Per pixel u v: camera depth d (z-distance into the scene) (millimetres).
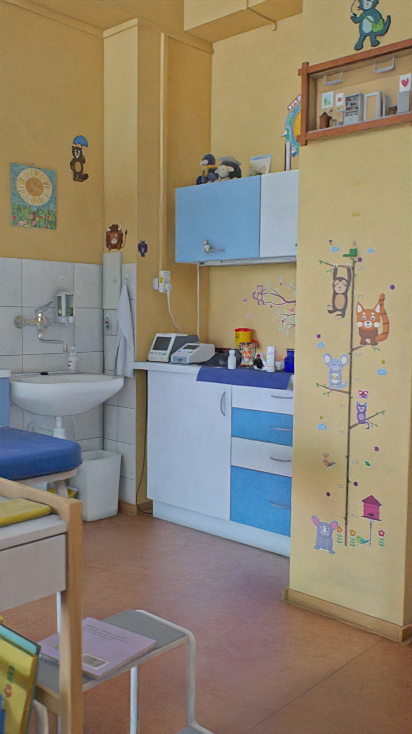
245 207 3561
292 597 2757
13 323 3612
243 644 2405
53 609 2670
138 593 2831
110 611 2658
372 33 2406
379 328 2454
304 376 2679
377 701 2060
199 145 4149
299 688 2127
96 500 3796
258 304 4033
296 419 2715
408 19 2324
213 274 4258
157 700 2052
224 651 2354
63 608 1133
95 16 3723
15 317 3619
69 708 1137
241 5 3700
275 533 3317
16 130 3564
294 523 2746
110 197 3963
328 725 1937
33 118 3632
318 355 2631
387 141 2398
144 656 1466
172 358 3760
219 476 3483
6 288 3570
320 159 2582
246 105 4020
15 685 1196
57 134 3746
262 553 3320
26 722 1188
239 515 3407
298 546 2739
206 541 3485
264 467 3287
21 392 3267
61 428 3564
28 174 3612
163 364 3688
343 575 2606
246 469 3362
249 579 2994
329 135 2476
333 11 2514
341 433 2581
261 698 2069
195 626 2539
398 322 2404
